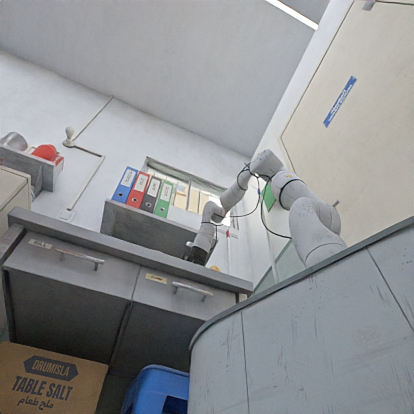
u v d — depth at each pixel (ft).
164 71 8.866
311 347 0.768
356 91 4.231
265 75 8.878
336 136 4.408
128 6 7.887
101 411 3.309
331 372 0.697
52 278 2.397
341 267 0.849
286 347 0.818
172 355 3.196
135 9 7.926
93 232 2.791
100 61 8.731
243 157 10.338
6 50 8.599
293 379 0.751
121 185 4.893
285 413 0.714
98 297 2.581
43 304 2.661
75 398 2.355
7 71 7.798
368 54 4.202
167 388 2.309
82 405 2.343
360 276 0.791
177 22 8.089
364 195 3.455
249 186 7.882
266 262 5.522
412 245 0.745
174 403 2.805
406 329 0.643
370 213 3.279
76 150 6.579
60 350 3.177
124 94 9.305
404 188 2.925
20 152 4.904
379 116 3.594
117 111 8.807
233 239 6.649
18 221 2.583
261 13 7.924
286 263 4.775
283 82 8.990
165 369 2.403
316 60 5.935
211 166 8.798
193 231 4.817
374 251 0.807
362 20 4.631
